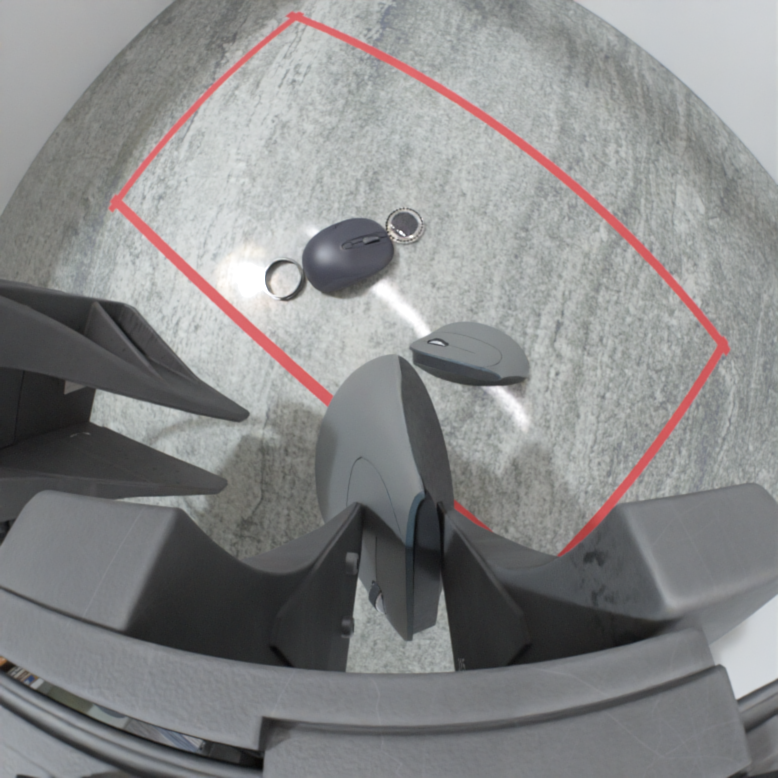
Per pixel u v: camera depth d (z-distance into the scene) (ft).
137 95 1.275
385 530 0.401
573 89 1.194
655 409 1.249
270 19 1.230
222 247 1.292
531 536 1.293
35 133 1.211
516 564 0.204
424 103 1.230
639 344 1.240
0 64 0.753
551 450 1.275
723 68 0.914
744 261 1.192
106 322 0.421
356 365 1.291
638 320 1.236
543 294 1.250
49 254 1.332
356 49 1.226
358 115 1.244
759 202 1.167
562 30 1.174
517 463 1.283
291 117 1.255
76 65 1.120
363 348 1.287
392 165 1.250
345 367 1.293
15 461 0.315
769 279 1.187
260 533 1.339
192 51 1.253
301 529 1.330
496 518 1.296
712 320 1.217
